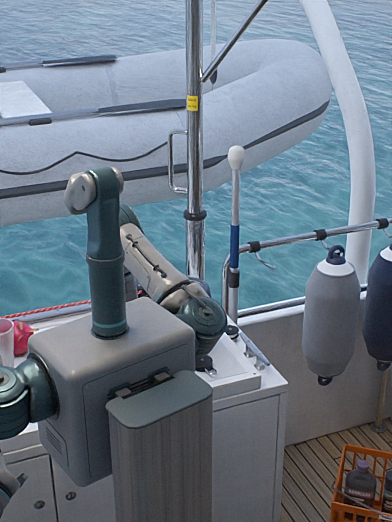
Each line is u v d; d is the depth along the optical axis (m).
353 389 3.002
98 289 1.270
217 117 3.283
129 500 1.254
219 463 2.047
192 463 1.287
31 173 2.949
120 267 1.266
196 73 2.060
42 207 3.059
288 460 2.929
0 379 1.239
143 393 1.256
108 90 4.127
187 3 1.985
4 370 1.267
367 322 2.679
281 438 2.097
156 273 1.502
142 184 3.168
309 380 2.888
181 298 1.468
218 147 3.252
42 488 1.853
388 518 2.193
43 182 2.995
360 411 3.072
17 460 1.790
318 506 2.709
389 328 2.622
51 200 3.047
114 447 1.240
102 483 1.919
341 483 2.711
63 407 1.263
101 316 1.293
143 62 4.169
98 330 1.309
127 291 1.676
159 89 4.131
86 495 1.916
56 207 3.090
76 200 1.231
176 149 3.169
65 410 1.259
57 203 3.071
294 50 3.834
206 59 4.124
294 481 2.824
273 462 2.125
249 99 3.411
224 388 1.945
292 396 2.890
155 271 1.505
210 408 1.267
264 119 3.418
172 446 1.241
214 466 2.044
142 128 3.148
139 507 1.255
